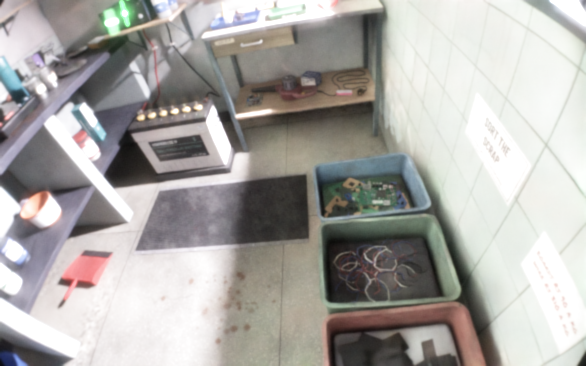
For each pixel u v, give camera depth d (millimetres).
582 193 392
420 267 923
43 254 1250
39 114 1191
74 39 1877
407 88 1281
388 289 884
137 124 1741
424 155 1162
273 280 1375
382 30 1587
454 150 873
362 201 1122
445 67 857
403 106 1382
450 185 933
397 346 768
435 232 922
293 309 1265
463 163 821
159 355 1210
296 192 1732
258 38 1499
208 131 1732
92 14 1761
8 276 1086
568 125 407
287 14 1446
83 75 1457
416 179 1069
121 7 1470
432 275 900
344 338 820
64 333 1335
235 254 1510
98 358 1229
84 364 1214
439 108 950
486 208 712
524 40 483
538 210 507
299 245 1482
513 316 605
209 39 1496
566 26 345
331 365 771
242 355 1165
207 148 1828
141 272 1528
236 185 1861
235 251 1523
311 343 1156
